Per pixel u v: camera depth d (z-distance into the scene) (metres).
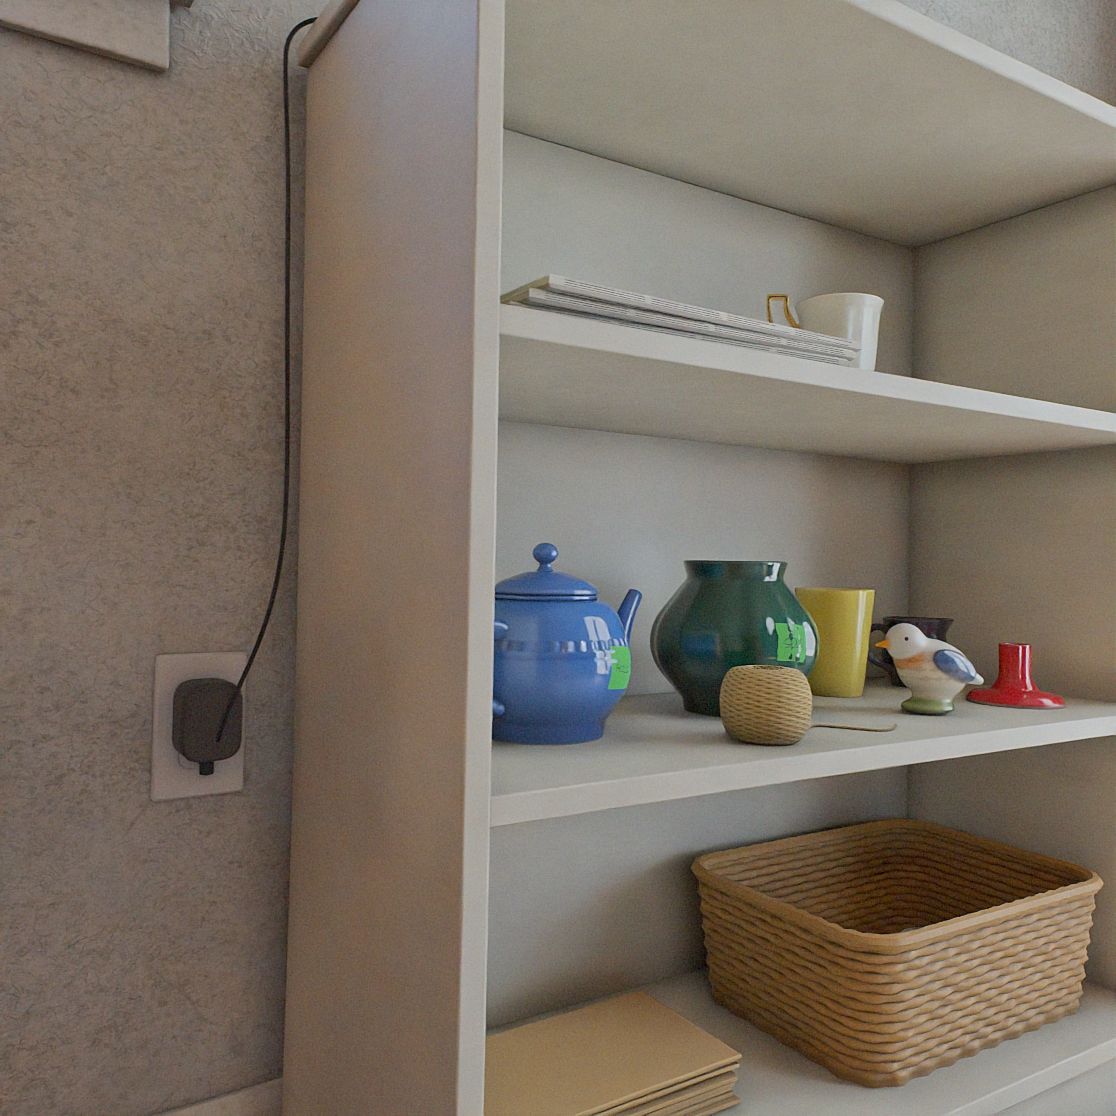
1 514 0.700
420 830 0.582
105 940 0.735
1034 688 0.966
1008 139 0.917
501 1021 0.895
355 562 0.687
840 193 1.050
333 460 0.731
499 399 0.781
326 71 0.763
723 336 0.663
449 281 0.568
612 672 0.707
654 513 0.997
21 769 0.706
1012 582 1.102
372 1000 0.637
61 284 0.722
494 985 0.891
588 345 0.588
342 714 0.701
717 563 0.849
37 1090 0.712
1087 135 0.909
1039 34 1.411
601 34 0.744
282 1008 0.807
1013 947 0.880
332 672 0.721
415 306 0.609
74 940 0.724
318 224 0.773
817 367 0.698
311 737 0.757
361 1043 0.651
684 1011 0.928
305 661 0.775
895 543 1.204
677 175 1.007
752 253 1.074
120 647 0.741
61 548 0.720
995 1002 0.870
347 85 0.722
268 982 0.801
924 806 1.192
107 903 0.736
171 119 0.764
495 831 0.893
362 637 0.672
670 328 0.641
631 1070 0.746
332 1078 0.695
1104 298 1.025
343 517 0.710
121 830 0.741
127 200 0.746
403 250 0.627
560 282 0.579
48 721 0.715
